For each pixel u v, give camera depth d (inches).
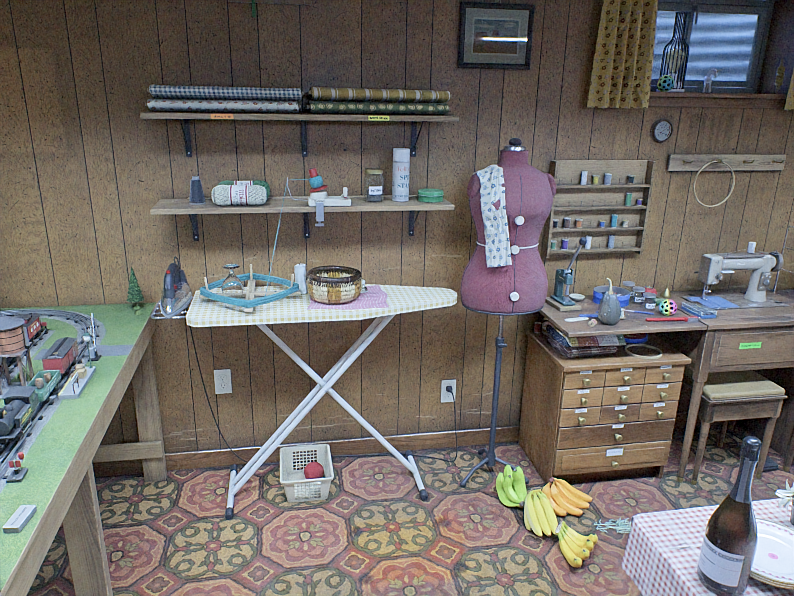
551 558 92.21
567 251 109.49
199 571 88.48
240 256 101.92
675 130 108.46
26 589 48.38
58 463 58.00
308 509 101.88
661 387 104.43
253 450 112.97
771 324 102.42
